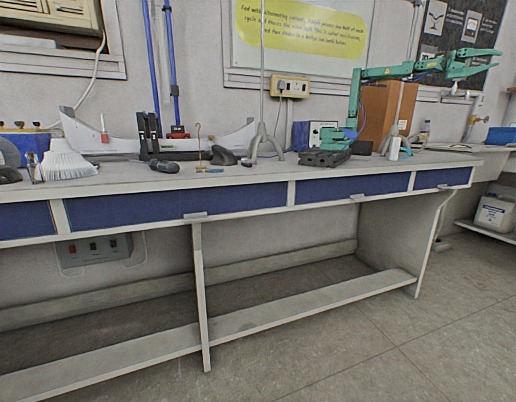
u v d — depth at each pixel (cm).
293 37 101.6
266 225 124.8
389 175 77.2
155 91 83.9
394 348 88.2
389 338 92.4
